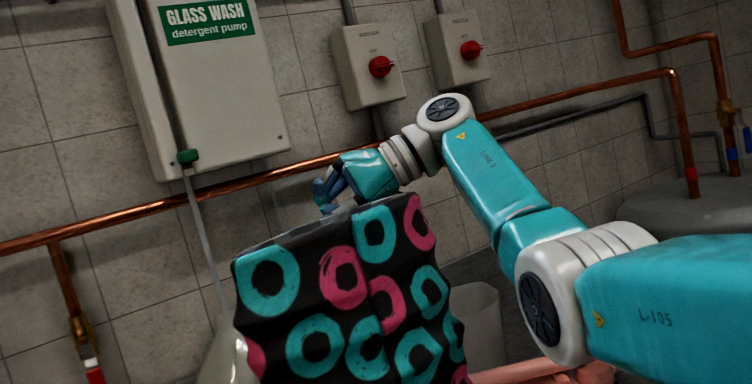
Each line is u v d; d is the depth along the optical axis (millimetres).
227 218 930
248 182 901
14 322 767
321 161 970
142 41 746
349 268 474
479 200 496
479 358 1030
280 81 986
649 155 1569
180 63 772
